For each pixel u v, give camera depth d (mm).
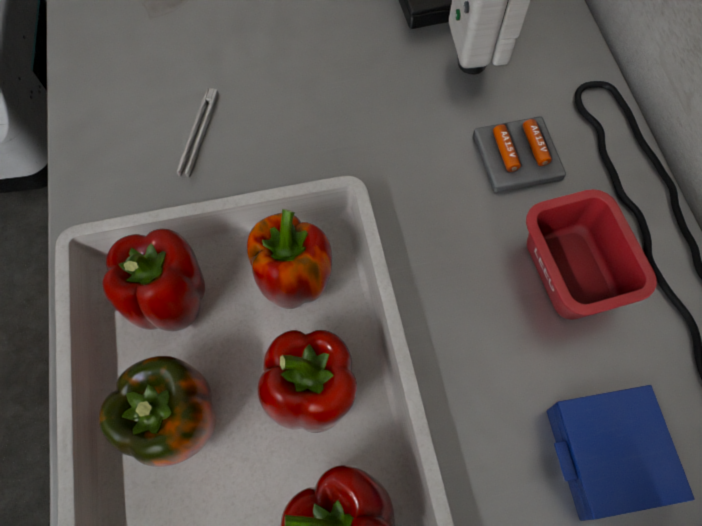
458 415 530
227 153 645
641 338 558
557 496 503
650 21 632
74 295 541
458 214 612
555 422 512
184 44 708
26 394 1427
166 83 685
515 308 571
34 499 1332
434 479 466
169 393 452
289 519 394
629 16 665
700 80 576
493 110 665
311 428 472
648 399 500
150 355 551
